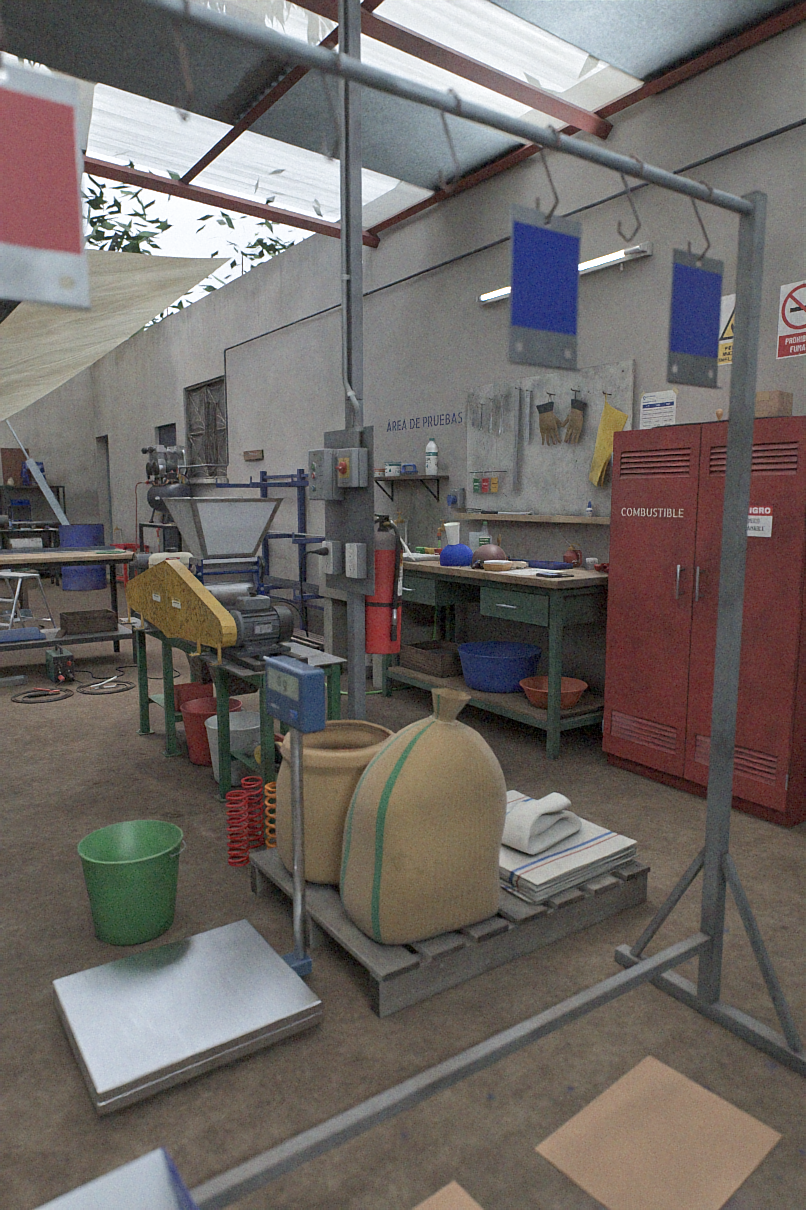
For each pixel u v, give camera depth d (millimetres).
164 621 3499
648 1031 1881
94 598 9827
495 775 2096
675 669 3352
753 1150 1533
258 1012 1828
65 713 4634
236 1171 1239
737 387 1733
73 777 3581
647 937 2075
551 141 1342
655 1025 1903
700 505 3191
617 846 2452
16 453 12145
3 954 2199
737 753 3147
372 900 2003
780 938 2276
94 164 4597
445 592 4508
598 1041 1847
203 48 3590
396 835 1961
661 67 3616
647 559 3427
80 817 3136
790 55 3217
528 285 1362
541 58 3574
